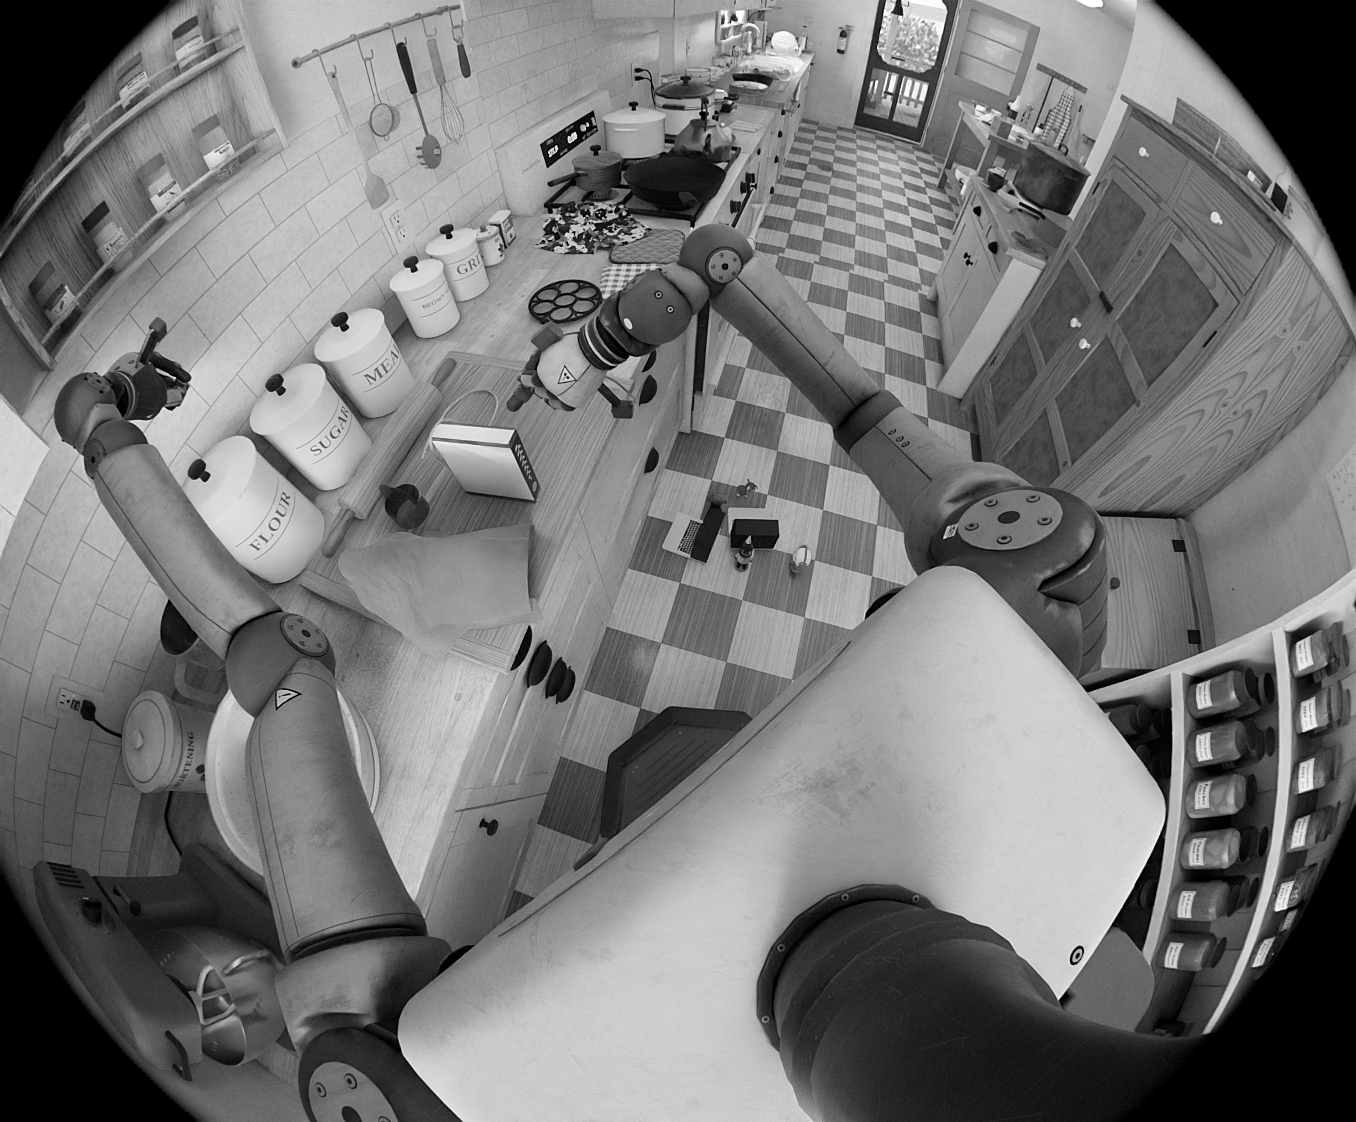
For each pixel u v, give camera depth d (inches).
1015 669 5.85
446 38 25.94
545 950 4.58
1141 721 31.58
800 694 7.18
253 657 11.35
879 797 5.21
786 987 3.81
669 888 4.85
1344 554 12.82
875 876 4.78
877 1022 2.34
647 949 4.48
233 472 20.88
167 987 7.61
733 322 17.76
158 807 19.31
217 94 12.38
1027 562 8.10
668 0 37.95
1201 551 34.39
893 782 5.29
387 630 25.60
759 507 70.77
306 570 26.49
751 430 77.41
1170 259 26.25
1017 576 7.98
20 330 6.86
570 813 52.26
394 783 21.77
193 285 18.23
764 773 5.58
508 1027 3.95
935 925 3.21
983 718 5.58
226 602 11.66
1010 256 54.20
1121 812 4.72
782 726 6.16
